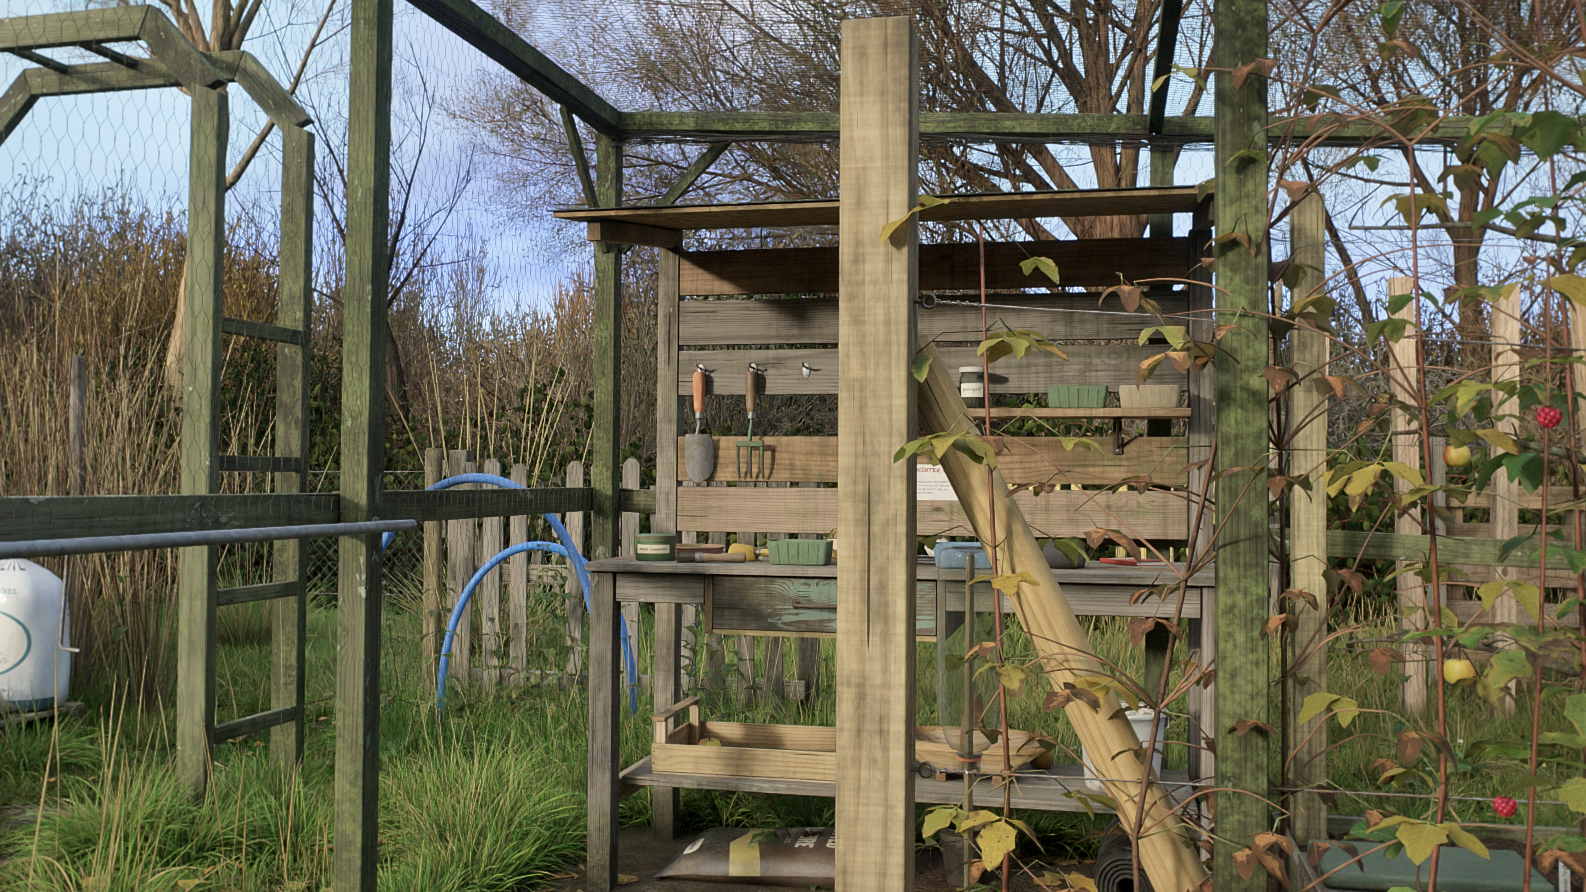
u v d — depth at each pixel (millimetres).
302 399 4045
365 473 2602
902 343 1397
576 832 3419
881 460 1398
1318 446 3243
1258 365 1301
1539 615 1073
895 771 1384
